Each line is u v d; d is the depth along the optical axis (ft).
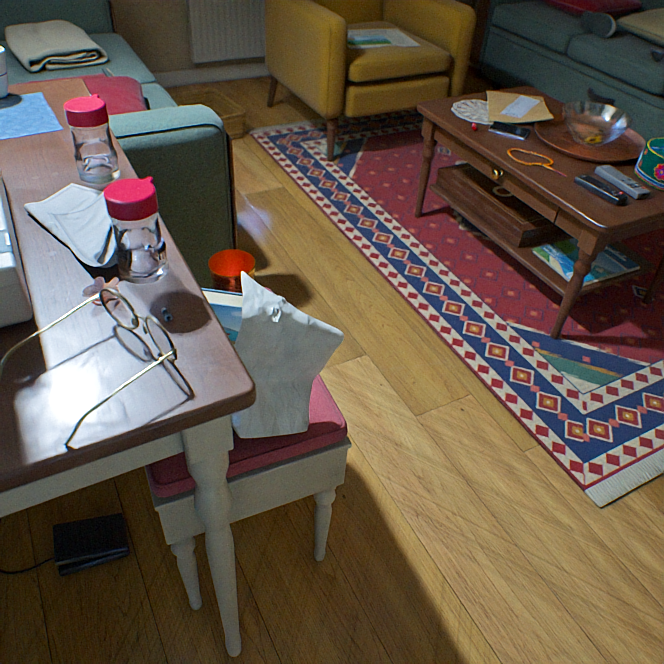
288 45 8.579
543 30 10.099
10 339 2.185
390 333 6.083
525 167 5.776
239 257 3.700
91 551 3.991
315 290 6.540
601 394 5.584
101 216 2.793
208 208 5.389
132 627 3.804
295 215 7.690
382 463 4.876
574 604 4.095
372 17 9.771
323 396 3.358
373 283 6.701
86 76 6.844
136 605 3.909
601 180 5.671
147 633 3.783
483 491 4.734
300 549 4.273
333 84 7.946
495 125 6.435
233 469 3.006
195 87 10.818
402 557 4.276
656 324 6.425
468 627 3.937
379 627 3.899
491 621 3.975
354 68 7.949
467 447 5.053
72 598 3.916
